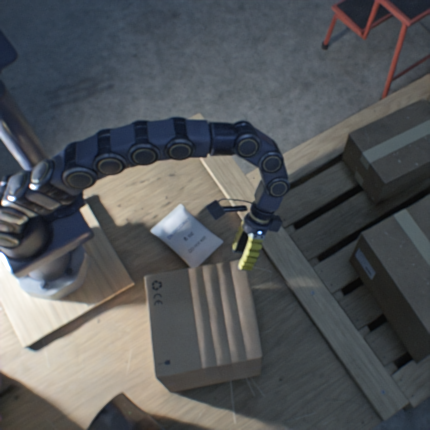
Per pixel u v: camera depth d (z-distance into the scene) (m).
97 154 0.867
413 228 1.796
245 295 1.108
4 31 2.585
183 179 1.447
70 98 2.434
